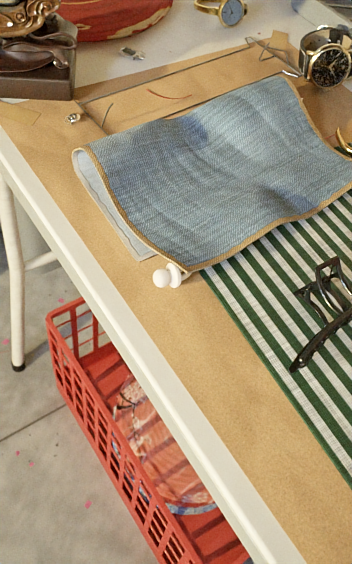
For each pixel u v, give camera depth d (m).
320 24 0.595
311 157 0.449
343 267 0.380
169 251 0.354
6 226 0.818
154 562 0.945
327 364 0.328
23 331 1.038
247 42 0.559
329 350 0.335
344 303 0.353
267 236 0.389
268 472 0.284
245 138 0.442
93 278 0.346
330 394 0.316
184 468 0.932
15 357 1.091
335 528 0.271
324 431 0.300
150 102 0.473
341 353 0.335
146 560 0.945
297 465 0.288
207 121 0.445
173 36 0.549
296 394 0.312
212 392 0.307
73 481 1.009
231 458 0.286
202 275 0.358
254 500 0.274
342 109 0.509
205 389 0.308
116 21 0.526
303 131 0.461
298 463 0.289
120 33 0.519
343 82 0.541
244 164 0.433
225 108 0.444
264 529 0.266
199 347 0.325
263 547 0.262
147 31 0.548
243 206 0.389
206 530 0.987
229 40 0.561
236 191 0.405
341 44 0.546
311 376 0.321
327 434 0.300
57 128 0.433
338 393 0.317
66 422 1.077
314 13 0.595
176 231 0.373
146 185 0.395
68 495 0.993
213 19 0.583
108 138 0.393
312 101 0.511
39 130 0.428
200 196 0.401
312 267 0.376
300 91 0.519
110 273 0.350
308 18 0.606
